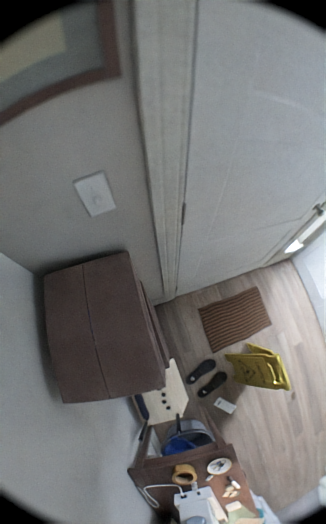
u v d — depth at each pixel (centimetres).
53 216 34.1
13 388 23.5
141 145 27.3
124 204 40.0
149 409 87.8
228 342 132.6
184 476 39.6
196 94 19.9
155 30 7.7
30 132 16.1
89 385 35.7
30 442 17.5
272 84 18.1
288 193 57.4
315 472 55.5
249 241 91.1
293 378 116.5
